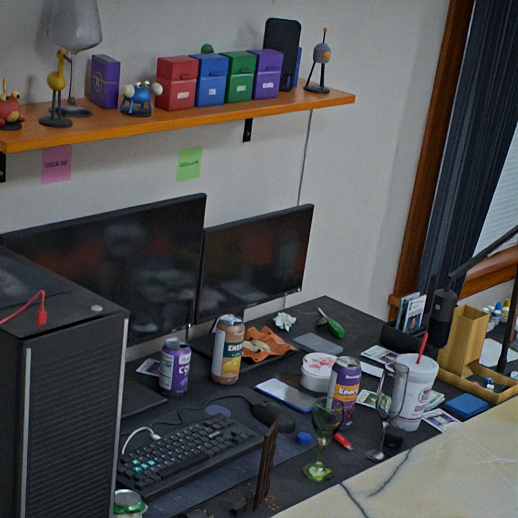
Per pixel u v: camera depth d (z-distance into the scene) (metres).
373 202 3.251
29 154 2.222
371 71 2.990
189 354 2.487
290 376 2.694
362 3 2.845
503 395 2.712
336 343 2.902
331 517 1.958
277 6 2.606
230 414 2.480
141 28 2.315
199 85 2.298
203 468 2.228
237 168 2.725
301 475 2.297
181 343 2.499
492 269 3.908
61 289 1.814
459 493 2.088
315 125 2.896
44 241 2.143
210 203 2.700
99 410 1.821
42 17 2.117
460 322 2.725
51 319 1.716
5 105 1.967
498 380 2.806
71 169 2.321
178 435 2.299
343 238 3.205
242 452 2.314
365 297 3.427
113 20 2.251
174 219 2.401
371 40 2.936
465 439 2.280
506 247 4.065
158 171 2.520
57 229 2.156
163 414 2.446
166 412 2.455
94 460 1.861
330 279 3.237
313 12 2.713
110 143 2.376
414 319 2.913
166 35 2.376
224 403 2.522
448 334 2.501
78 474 1.844
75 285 1.844
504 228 4.017
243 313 2.798
